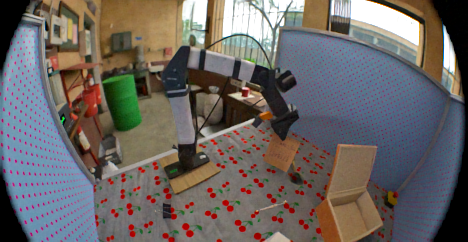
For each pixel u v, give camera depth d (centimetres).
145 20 251.6
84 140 79.3
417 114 21.8
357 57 43.0
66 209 12.8
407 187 23.7
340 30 78.2
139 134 191.7
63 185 16.0
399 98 29.9
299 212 39.2
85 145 80.3
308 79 68.8
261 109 124.7
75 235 10.4
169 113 260.3
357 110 50.7
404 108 28.3
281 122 42.9
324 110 66.2
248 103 134.7
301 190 47.8
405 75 24.2
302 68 69.5
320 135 71.7
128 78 170.6
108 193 35.4
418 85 18.7
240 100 140.0
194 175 51.0
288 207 41.5
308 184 50.3
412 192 17.9
